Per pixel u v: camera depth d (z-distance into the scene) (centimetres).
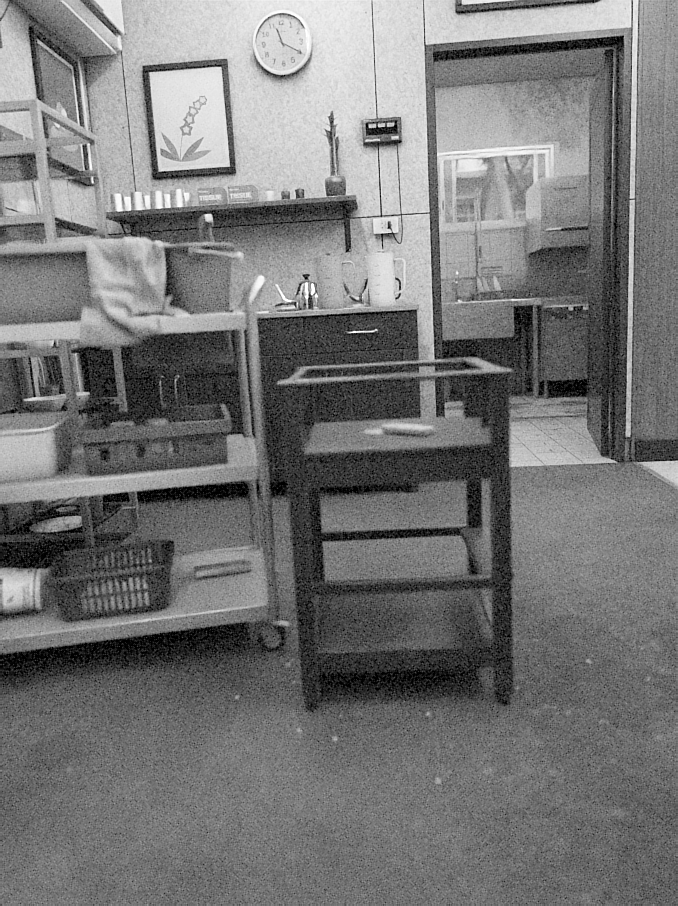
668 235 353.5
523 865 108.7
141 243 164.8
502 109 663.4
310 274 368.1
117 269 163.3
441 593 179.8
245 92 354.0
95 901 106.6
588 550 244.9
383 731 145.7
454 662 151.6
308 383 140.5
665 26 336.6
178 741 146.3
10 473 171.7
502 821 118.3
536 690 157.9
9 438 169.8
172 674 174.6
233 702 160.1
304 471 144.6
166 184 364.5
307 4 344.8
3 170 243.0
